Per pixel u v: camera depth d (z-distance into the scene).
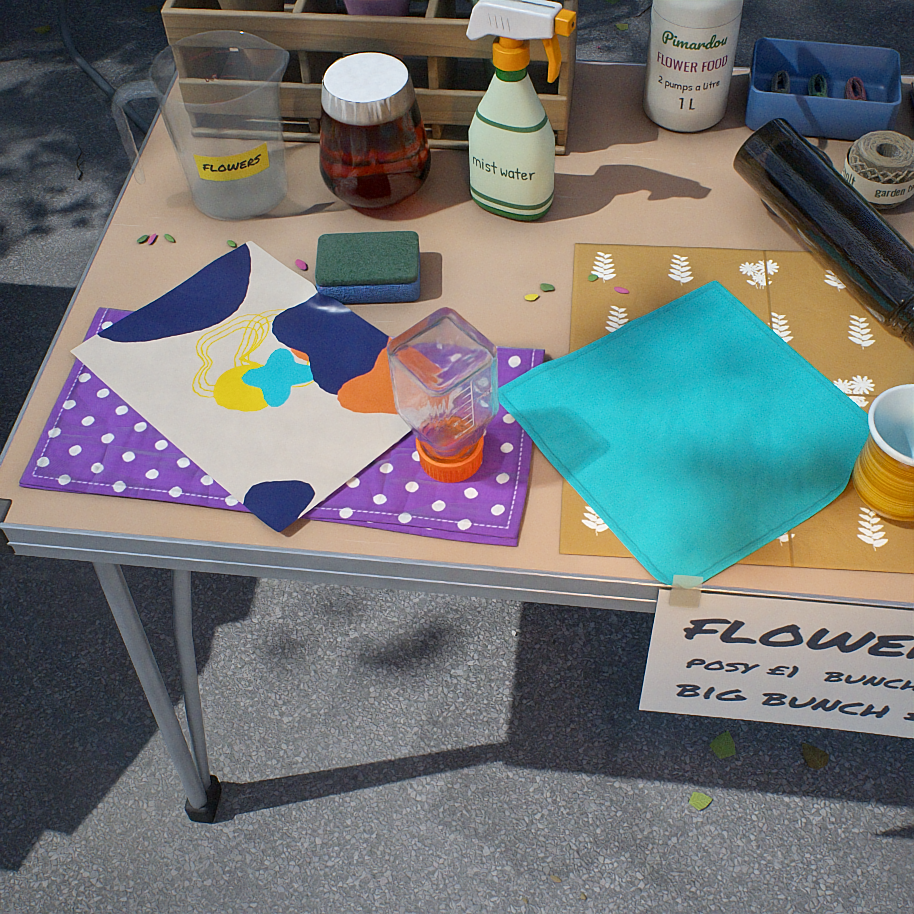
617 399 1.063
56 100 2.549
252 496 1.008
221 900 1.507
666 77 1.245
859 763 1.587
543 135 1.140
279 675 1.697
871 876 1.496
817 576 0.947
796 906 1.477
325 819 1.567
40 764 1.627
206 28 1.207
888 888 1.486
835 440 1.026
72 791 1.602
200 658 1.718
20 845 1.559
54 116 2.515
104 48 2.661
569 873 1.512
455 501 1.000
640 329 1.112
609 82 1.350
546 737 1.626
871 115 1.241
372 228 1.215
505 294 1.151
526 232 1.203
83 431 1.061
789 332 1.106
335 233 1.164
